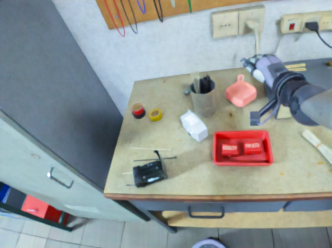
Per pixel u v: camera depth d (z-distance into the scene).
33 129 0.530
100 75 0.891
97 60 0.823
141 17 0.640
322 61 0.548
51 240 1.471
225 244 1.186
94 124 0.828
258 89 0.688
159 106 0.759
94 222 1.483
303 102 0.278
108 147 0.927
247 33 0.635
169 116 0.716
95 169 0.813
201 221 1.074
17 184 0.927
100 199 0.941
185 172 0.572
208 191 0.523
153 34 0.706
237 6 0.593
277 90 0.349
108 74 0.883
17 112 0.482
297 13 0.574
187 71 0.831
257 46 0.565
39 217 1.206
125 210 1.080
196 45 0.727
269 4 0.572
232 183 0.519
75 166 0.695
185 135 0.649
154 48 0.755
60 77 0.644
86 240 1.411
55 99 0.619
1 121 0.447
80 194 0.910
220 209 0.646
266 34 0.656
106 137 0.915
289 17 0.569
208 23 0.652
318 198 0.452
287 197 0.462
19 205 1.602
